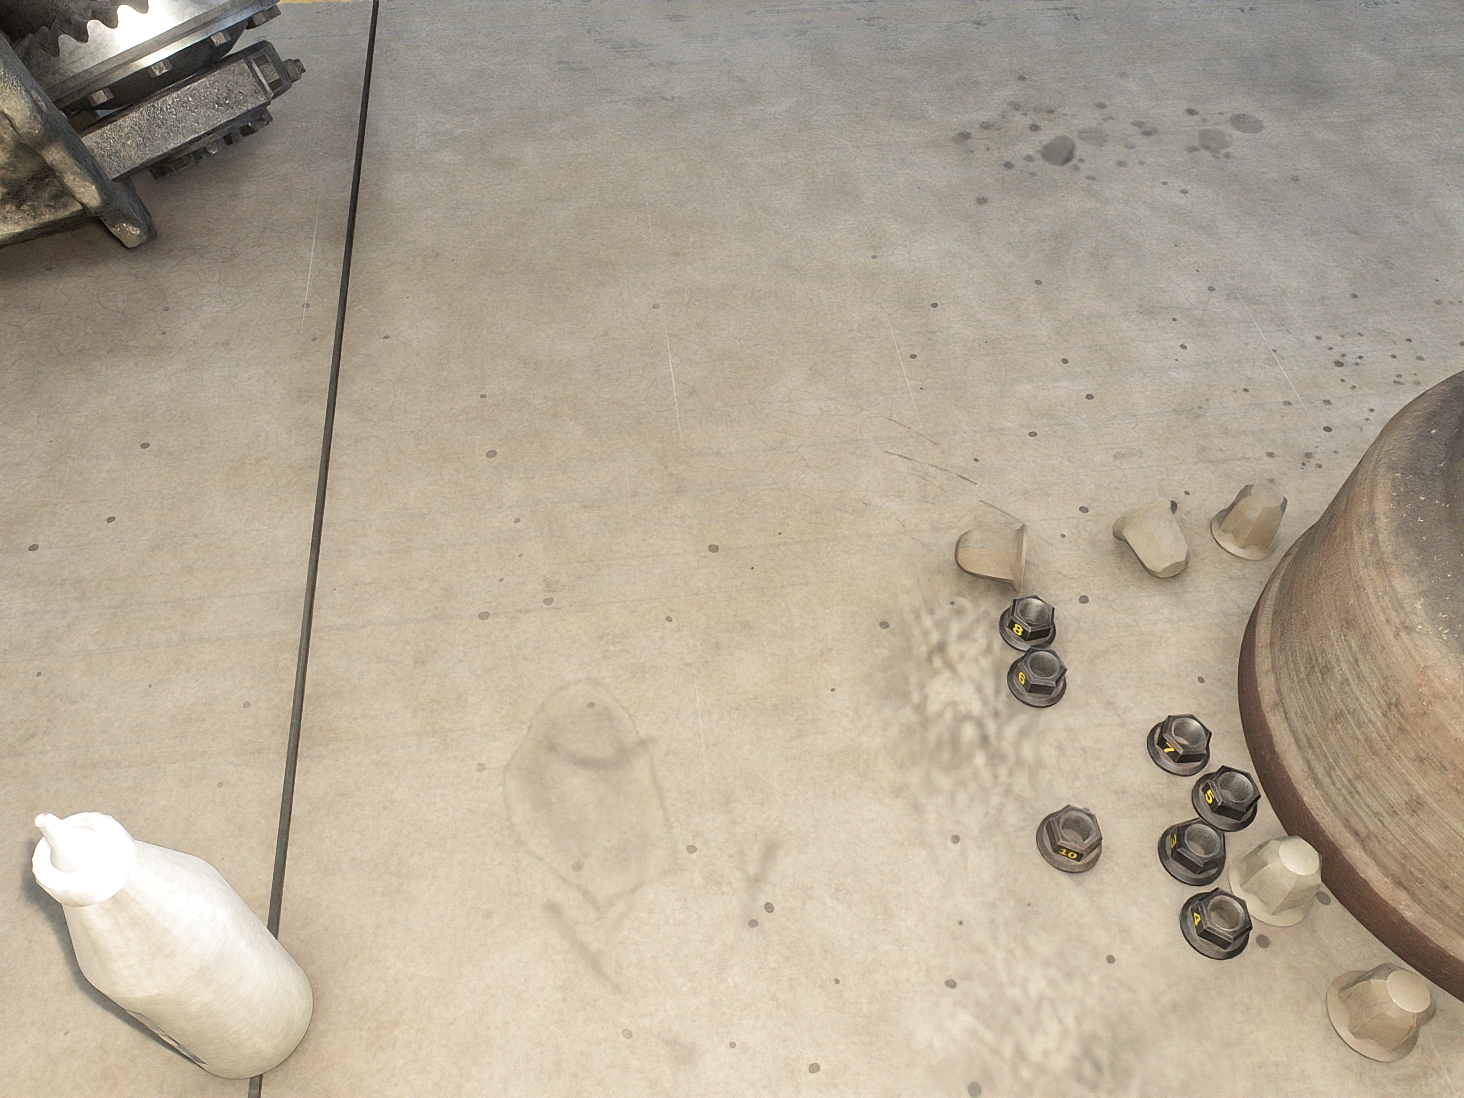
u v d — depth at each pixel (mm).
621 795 862
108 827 558
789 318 1182
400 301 1188
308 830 842
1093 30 1533
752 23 1529
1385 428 825
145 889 575
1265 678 874
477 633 946
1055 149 1368
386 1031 759
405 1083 740
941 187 1320
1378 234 1282
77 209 1078
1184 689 926
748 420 1095
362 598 965
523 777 870
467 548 998
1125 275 1232
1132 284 1224
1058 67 1477
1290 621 853
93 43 1025
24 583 969
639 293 1202
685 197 1301
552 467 1056
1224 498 1047
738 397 1113
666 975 784
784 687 921
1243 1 1585
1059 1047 760
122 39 1030
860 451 1074
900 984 783
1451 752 691
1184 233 1277
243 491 1033
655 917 807
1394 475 774
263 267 1216
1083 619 965
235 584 972
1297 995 783
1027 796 867
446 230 1258
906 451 1075
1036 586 984
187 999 624
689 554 999
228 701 904
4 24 1100
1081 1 1578
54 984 773
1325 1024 772
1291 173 1348
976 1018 770
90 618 949
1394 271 1244
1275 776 851
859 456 1070
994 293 1211
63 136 996
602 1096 737
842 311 1190
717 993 777
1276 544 1010
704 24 1525
